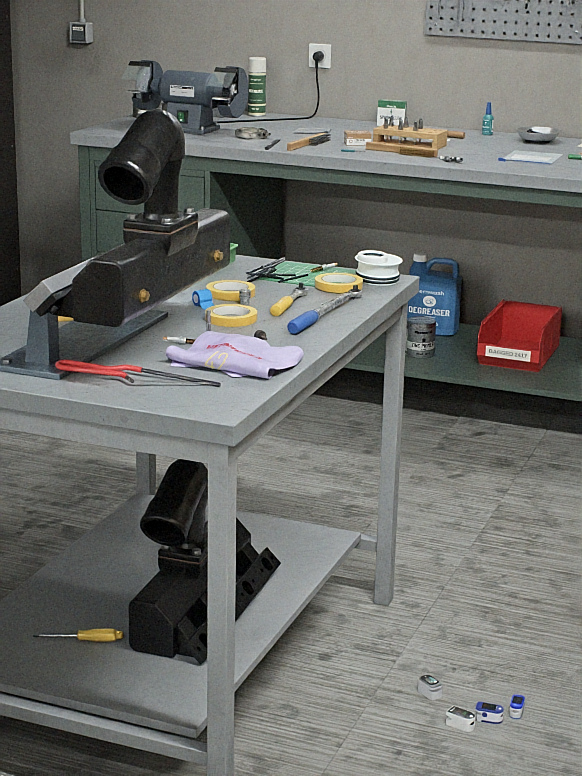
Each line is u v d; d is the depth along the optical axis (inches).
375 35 207.65
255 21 213.51
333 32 209.75
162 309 125.46
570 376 192.64
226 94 194.34
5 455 182.35
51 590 132.43
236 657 121.87
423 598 148.73
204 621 124.01
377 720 127.09
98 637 123.16
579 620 145.05
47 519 164.74
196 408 102.56
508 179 176.65
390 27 206.52
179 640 121.55
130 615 121.33
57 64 227.31
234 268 138.95
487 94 204.36
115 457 182.53
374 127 206.05
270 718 127.02
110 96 225.64
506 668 135.93
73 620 127.24
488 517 167.90
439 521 166.57
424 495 173.46
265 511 168.11
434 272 208.18
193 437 101.01
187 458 102.82
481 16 200.78
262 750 122.36
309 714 127.76
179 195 194.38
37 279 240.39
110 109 226.30
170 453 103.21
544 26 198.11
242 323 121.27
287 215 220.82
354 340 121.76
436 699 130.55
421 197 212.32
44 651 122.10
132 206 197.44
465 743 124.02
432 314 207.29
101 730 113.10
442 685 132.83
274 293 131.01
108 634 123.00
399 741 124.09
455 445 188.92
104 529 144.89
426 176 180.26
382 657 137.34
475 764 121.12
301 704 129.27
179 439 102.59
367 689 131.89
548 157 186.78
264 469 179.92
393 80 208.65
